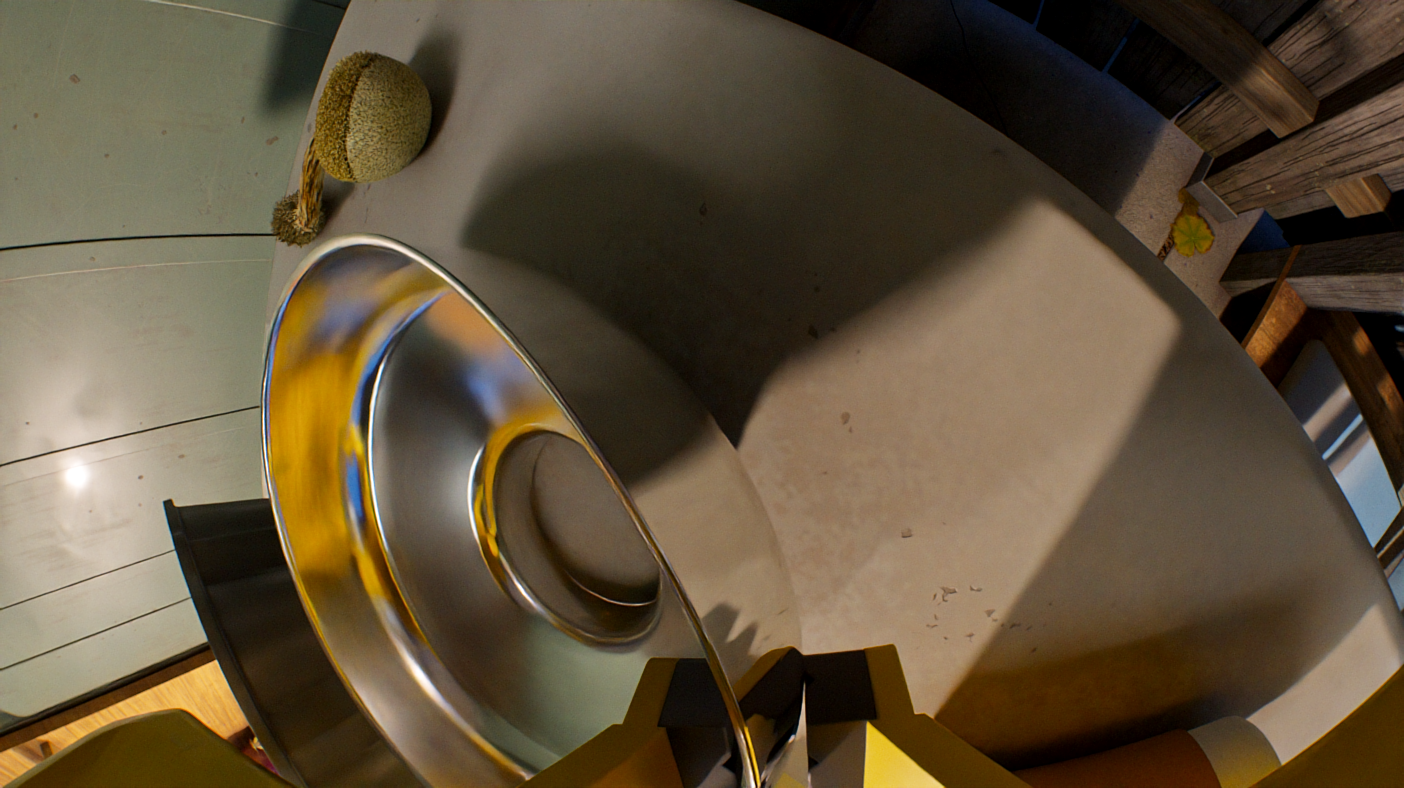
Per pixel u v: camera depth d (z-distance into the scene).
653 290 0.112
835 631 0.105
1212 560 0.065
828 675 0.062
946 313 0.086
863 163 0.088
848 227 0.091
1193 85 0.409
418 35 0.140
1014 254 0.078
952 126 0.080
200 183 0.212
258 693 0.108
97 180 0.136
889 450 0.094
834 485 0.101
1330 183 0.251
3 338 0.099
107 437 0.215
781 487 0.106
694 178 0.103
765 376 0.103
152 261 0.204
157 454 0.272
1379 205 0.192
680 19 0.097
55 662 0.166
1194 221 0.577
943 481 0.091
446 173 0.139
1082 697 0.080
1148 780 0.052
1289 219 0.413
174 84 0.153
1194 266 0.595
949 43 0.720
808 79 0.089
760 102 0.094
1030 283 0.078
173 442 0.285
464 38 0.129
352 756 0.127
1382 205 0.188
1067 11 0.498
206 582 0.122
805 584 0.107
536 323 0.050
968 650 0.092
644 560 0.126
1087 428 0.077
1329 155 0.227
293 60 0.219
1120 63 0.510
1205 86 0.388
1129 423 0.072
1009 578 0.087
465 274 0.052
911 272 0.087
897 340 0.091
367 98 0.108
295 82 0.231
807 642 0.109
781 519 0.107
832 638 0.106
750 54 0.093
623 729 0.056
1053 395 0.079
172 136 0.173
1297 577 0.053
